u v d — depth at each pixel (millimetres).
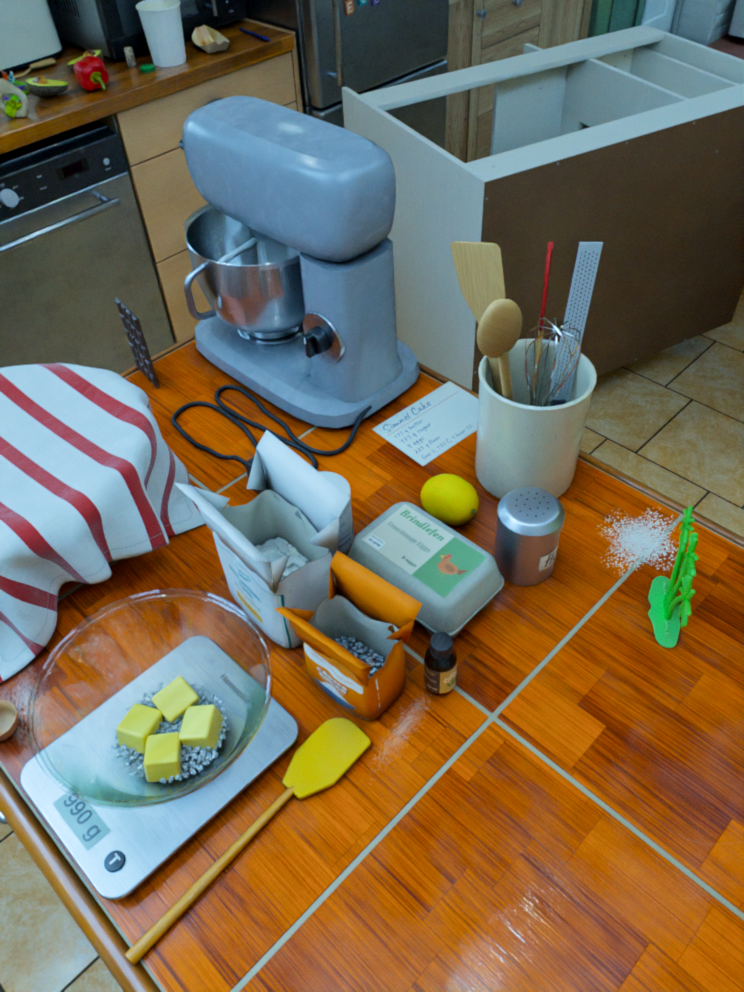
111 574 917
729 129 1981
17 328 2112
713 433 2354
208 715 726
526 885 665
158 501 933
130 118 2043
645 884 661
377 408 1082
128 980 630
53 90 1962
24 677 826
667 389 2505
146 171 2149
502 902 656
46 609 825
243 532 858
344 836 699
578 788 721
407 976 622
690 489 2201
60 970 1437
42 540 779
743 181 2133
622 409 2447
